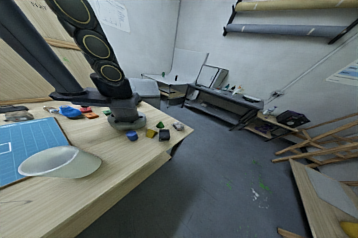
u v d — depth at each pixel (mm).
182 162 1039
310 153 984
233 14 1277
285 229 726
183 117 1888
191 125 1699
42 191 194
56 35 992
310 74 1210
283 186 1031
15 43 142
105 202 533
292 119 1309
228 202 804
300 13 1015
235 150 1368
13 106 995
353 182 917
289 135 1757
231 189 898
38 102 1279
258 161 1272
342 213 703
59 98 215
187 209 714
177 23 1773
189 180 894
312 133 1542
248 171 1107
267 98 1626
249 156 1320
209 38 1617
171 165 985
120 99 273
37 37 151
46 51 164
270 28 1115
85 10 141
